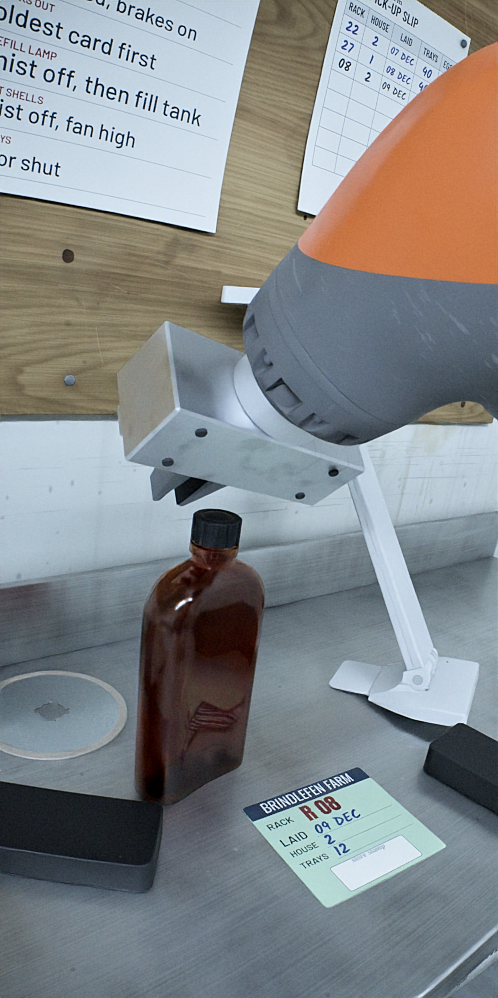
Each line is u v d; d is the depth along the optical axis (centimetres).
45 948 31.8
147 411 31.6
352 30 57.6
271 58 53.3
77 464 56.4
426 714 60.5
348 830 46.8
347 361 28.3
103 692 55.6
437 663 69.0
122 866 36.3
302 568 80.4
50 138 43.0
